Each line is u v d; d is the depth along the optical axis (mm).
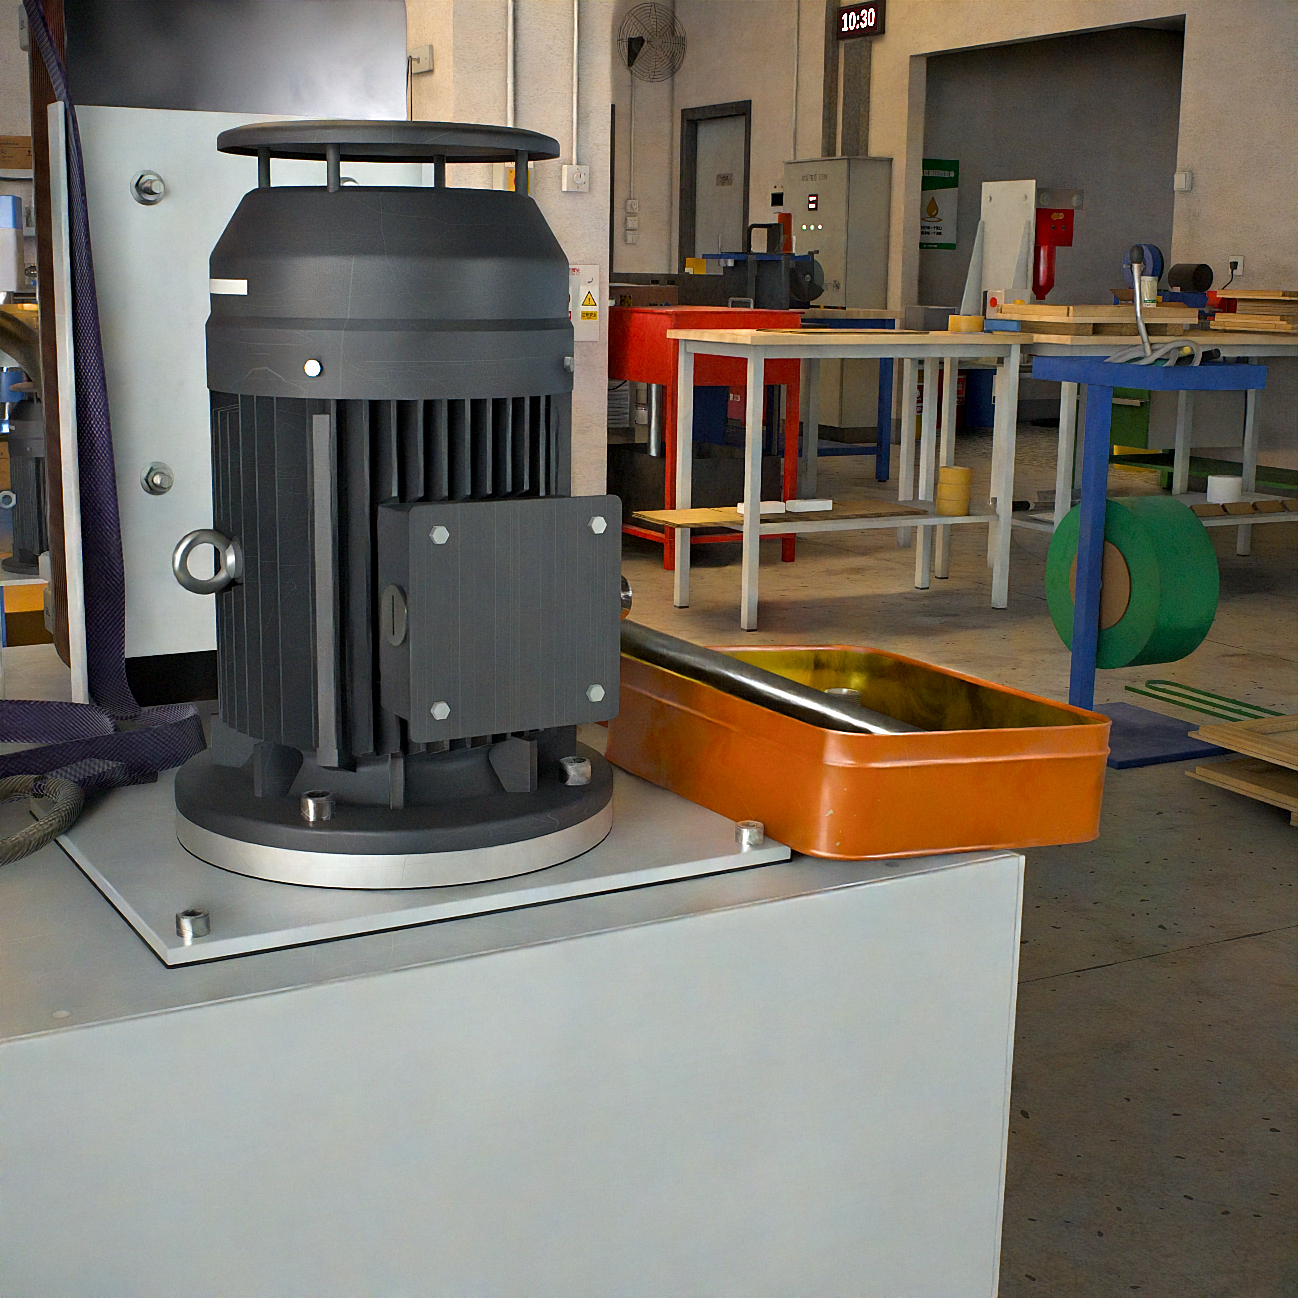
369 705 971
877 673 1324
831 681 1330
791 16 12070
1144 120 13419
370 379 936
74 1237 821
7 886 990
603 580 945
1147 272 8751
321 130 923
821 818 1026
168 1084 831
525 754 1012
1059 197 6595
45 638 4263
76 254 1241
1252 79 8644
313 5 1316
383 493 957
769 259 8266
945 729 1261
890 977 1036
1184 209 9105
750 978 986
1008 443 5736
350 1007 870
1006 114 12854
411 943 917
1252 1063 2487
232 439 981
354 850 959
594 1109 951
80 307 1248
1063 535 4235
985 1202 1107
